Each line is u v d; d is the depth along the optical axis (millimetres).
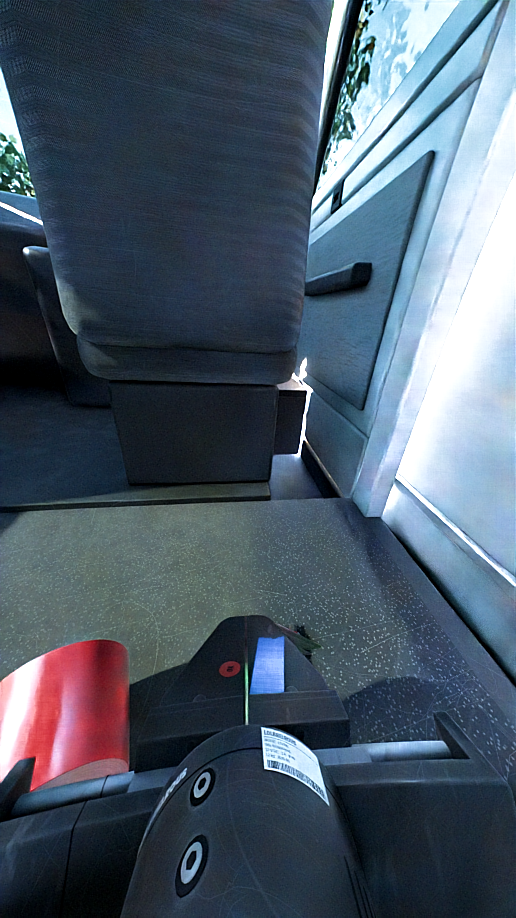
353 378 748
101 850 75
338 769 83
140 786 83
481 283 476
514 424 422
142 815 76
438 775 82
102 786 88
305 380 1210
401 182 564
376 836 78
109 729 268
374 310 648
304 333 1183
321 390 1018
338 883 57
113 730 270
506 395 433
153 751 87
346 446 817
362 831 78
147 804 77
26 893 73
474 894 79
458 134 459
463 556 509
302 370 1253
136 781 84
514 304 425
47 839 74
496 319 450
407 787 80
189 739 88
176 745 87
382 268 618
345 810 79
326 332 938
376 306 640
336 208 893
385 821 79
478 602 485
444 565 551
